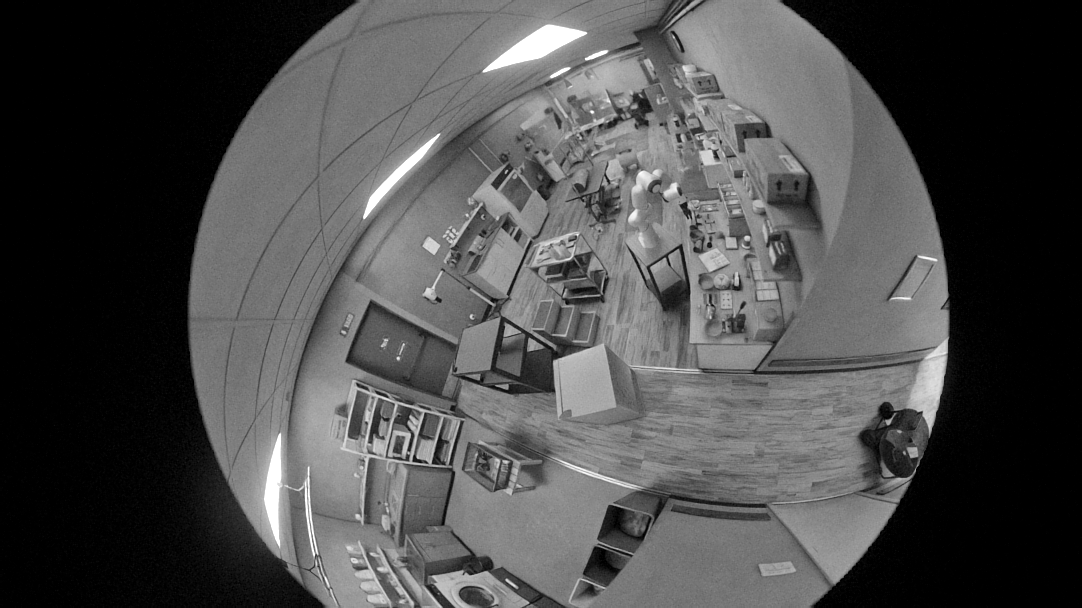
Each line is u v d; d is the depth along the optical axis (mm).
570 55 2033
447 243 3475
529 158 5080
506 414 2874
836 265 406
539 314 2697
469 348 2187
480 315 4081
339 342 2026
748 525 707
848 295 458
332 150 342
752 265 1133
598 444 2077
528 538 1805
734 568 347
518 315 3715
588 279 2803
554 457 2234
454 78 682
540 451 2355
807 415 1107
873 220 185
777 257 670
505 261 4002
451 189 3426
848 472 528
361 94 239
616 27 1041
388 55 171
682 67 1174
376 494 1983
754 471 1187
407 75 344
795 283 719
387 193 2015
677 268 2538
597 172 3198
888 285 255
